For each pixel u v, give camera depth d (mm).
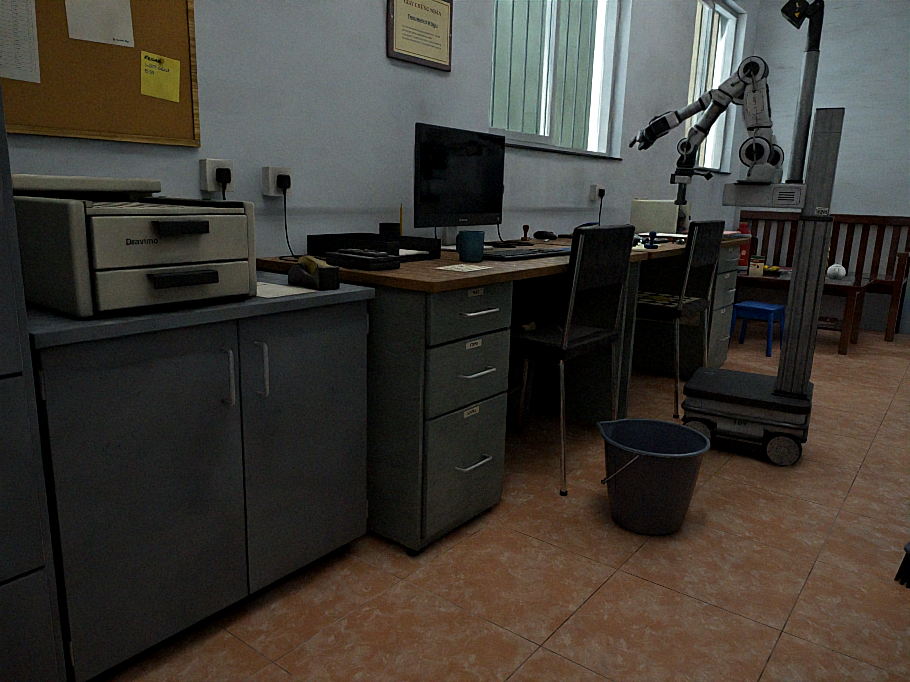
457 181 2394
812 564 1839
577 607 1616
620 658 1442
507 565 1789
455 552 1846
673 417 3020
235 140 1879
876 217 5098
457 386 1786
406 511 1786
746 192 2379
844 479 2409
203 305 1358
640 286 3696
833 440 2799
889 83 4967
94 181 1437
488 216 2591
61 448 1143
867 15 4984
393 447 1778
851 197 5223
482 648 1461
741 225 4960
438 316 1674
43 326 1122
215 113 1818
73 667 1221
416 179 2217
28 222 1224
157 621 1342
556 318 2830
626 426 2130
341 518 1719
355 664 1400
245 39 1855
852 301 4290
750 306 4313
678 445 2092
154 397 1262
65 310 1188
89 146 1579
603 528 2003
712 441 2746
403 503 1788
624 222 4009
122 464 1233
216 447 1388
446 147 2313
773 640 1516
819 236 2380
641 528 1954
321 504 1655
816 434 2865
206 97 1791
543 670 1399
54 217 1158
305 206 2108
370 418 1814
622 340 2681
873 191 5131
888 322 4808
